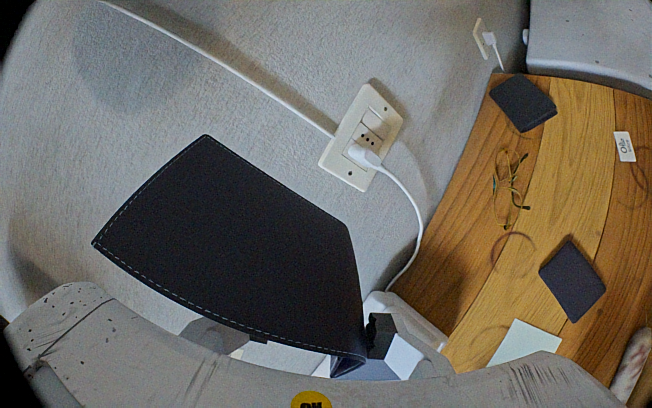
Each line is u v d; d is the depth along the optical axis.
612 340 0.080
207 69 0.146
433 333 0.266
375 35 0.221
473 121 0.400
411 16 0.237
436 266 0.343
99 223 0.120
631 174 0.121
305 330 0.065
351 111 0.231
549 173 0.244
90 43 0.064
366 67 0.230
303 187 0.238
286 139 0.210
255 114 0.185
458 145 0.388
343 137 0.235
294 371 0.342
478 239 0.306
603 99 0.168
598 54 0.177
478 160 0.353
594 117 0.185
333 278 0.091
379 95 0.243
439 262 0.342
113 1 0.060
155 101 0.129
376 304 0.313
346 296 0.087
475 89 0.375
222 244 0.068
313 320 0.069
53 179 0.075
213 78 0.152
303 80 0.198
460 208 0.350
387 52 0.238
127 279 0.146
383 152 0.273
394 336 0.076
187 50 0.129
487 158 0.340
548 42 0.290
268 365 0.298
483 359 0.217
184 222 0.063
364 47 0.220
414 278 0.363
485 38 0.333
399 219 0.349
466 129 0.391
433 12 0.255
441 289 0.319
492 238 0.289
